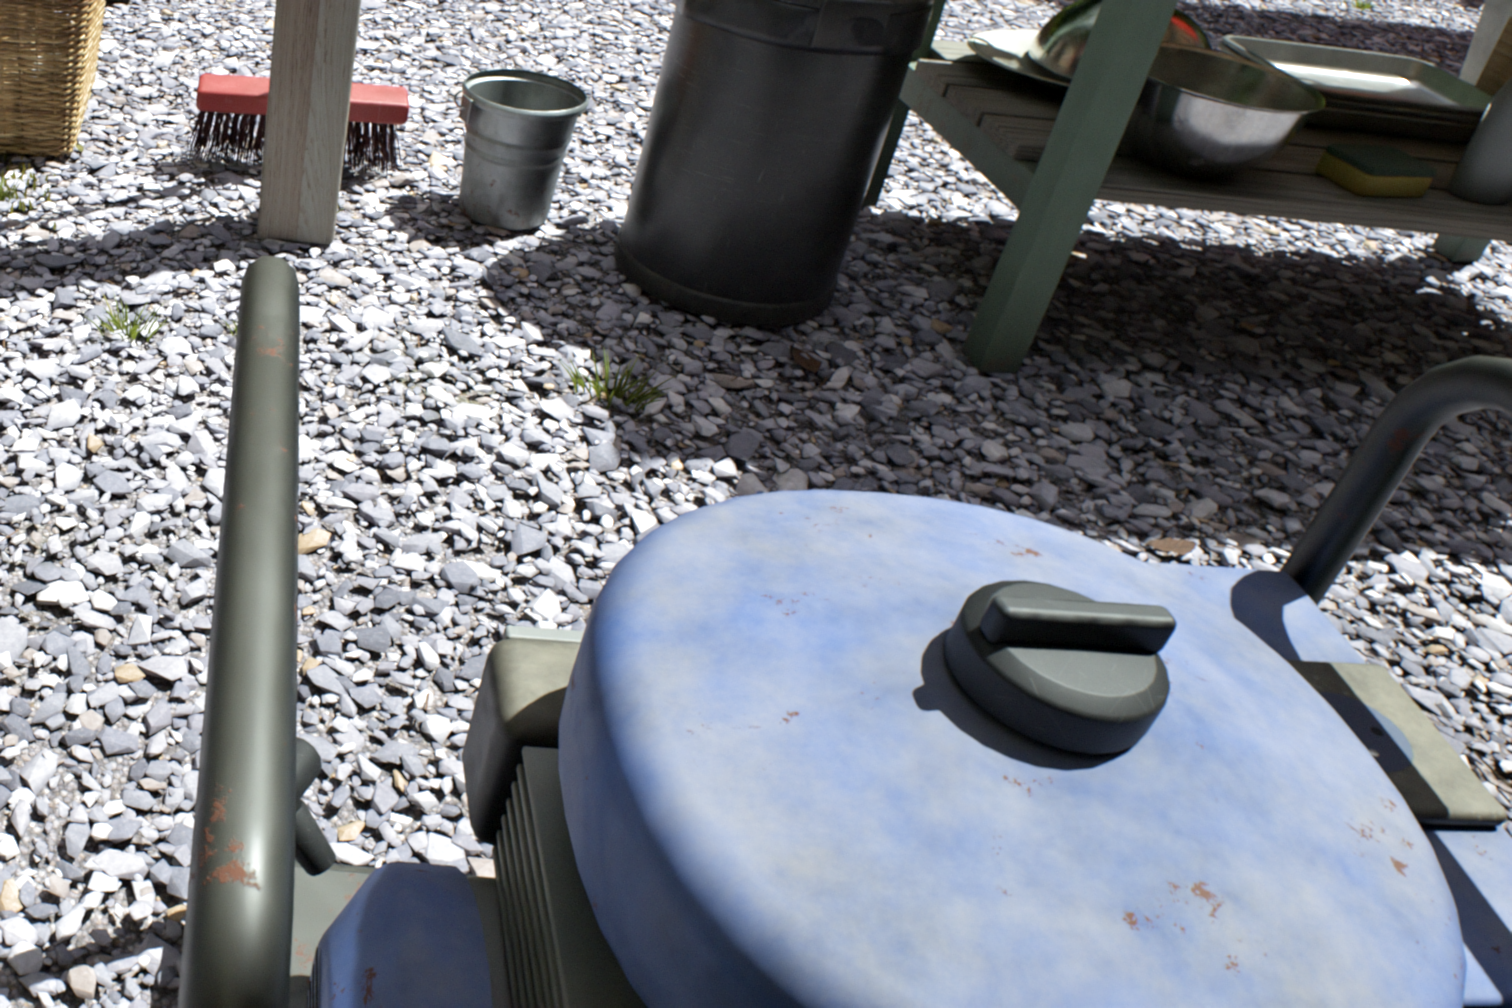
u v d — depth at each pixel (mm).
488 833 555
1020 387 1291
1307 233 1663
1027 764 355
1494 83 1396
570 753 435
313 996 523
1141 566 455
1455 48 2524
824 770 365
